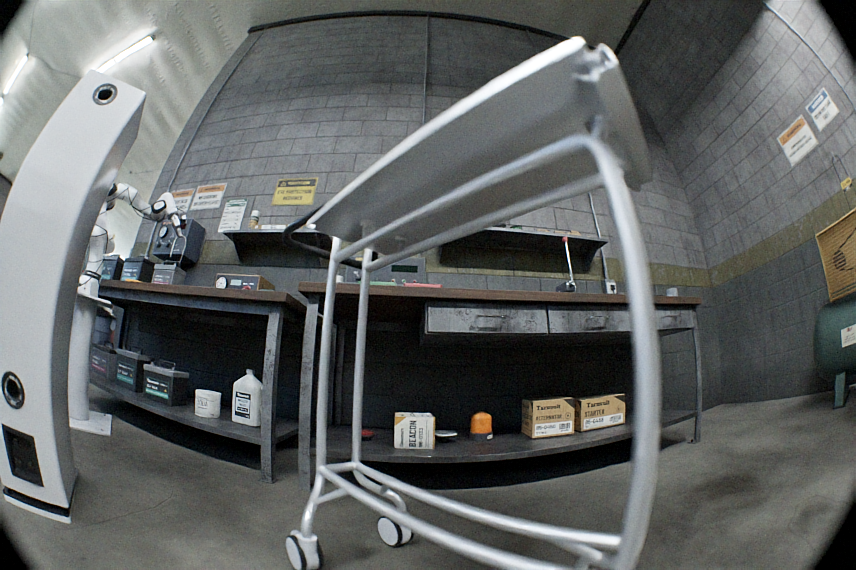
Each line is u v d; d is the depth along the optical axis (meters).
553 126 0.405
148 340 1.708
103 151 0.403
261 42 2.890
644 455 0.215
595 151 0.335
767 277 1.373
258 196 2.113
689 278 2.122
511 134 0.436
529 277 2.027
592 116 0.369
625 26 2.646
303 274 1.945
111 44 1.991
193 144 2.288
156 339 1.718
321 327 1.851
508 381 1.805
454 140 0.461
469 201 0.639
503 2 2.859
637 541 0.180
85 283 0.884
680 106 2.235
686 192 2.432
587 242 1.919
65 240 0.325
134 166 5.340
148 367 1.195
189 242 1.799
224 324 1.776
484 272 2.016
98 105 0.365
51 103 2.041
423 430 1.230
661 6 1.835
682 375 1.843
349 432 1.466
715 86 1.595
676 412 1.294
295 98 2.480
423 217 0.586
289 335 1.817
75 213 0.346
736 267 1.771
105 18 1.393
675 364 1.871
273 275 1.931
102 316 1.744
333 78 2.581
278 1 2.690
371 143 2.306
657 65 2.399
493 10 3.014
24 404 0.169
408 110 2.449
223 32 2.947
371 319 1.783
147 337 1.714
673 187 2.454
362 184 0.587
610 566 0.257
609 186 0.314
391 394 1.753
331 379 1.754
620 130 0.333
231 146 2.272
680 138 2.374
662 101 2.522
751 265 1.574
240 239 1.883
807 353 0.824
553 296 1.267
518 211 0.550
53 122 0.242
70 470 0.279
